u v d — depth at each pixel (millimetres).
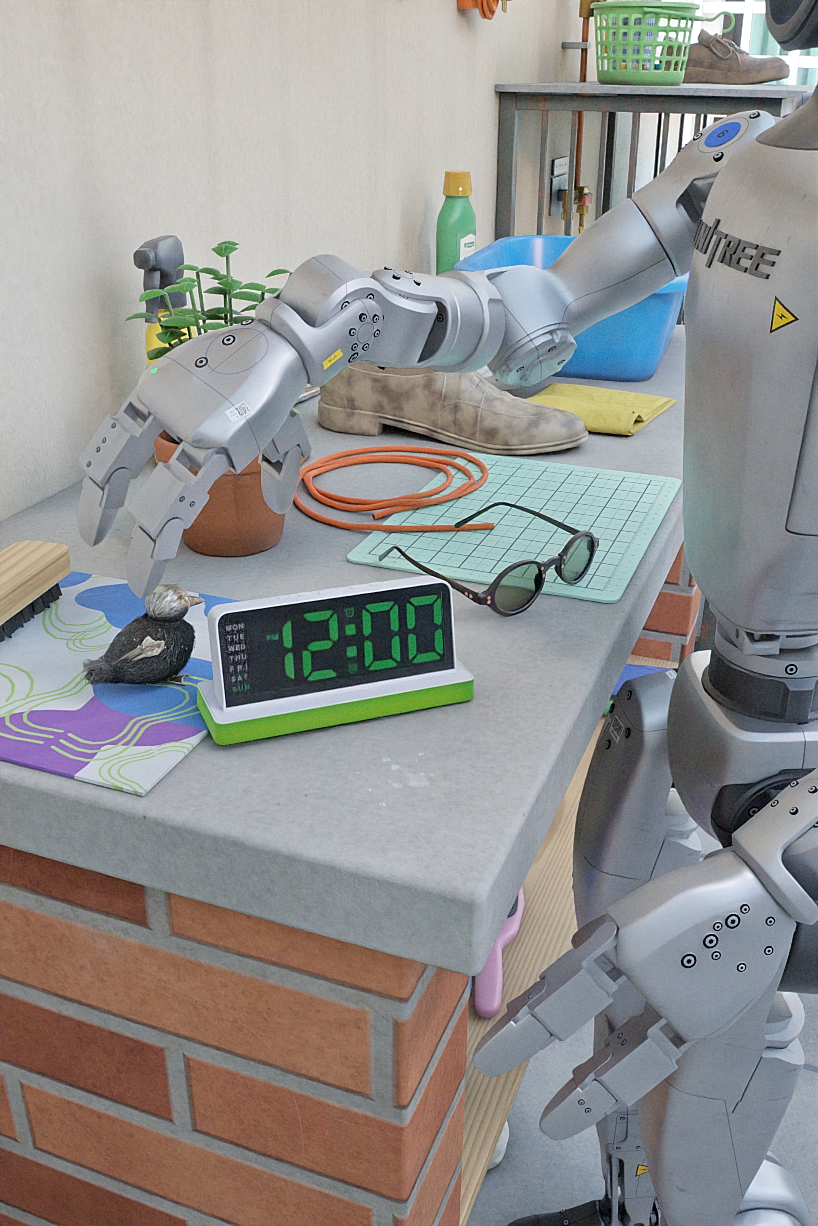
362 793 632
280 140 1363
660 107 1995
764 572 683
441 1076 749
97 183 1058
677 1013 589
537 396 1327
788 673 756
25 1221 902
